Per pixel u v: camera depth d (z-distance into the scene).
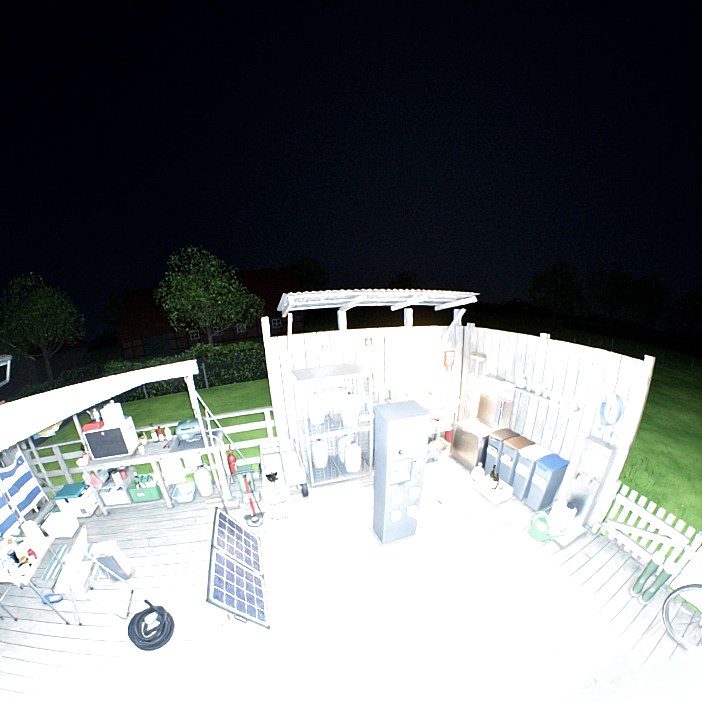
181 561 2.502
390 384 4.120
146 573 2.311
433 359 4.122
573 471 2.512
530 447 2.887
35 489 2.940
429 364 4.137
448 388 4.409
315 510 3.234
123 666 1.370
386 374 4.013
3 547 1.503
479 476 3.380
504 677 1.220
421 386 4.265
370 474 3.775
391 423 2.128
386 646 1.651
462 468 3.752
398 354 3.954
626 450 1.837
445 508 3.038
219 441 3.282
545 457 2.647
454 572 2.196
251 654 1.634
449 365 4.189
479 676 1.284
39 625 1.457
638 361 1.608
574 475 2.386
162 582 2.229
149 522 3.055
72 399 1.033
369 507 3.208
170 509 3.310
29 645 1.238
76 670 1.209
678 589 0.905
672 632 0.862
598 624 1.288
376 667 1.504
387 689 1.338
